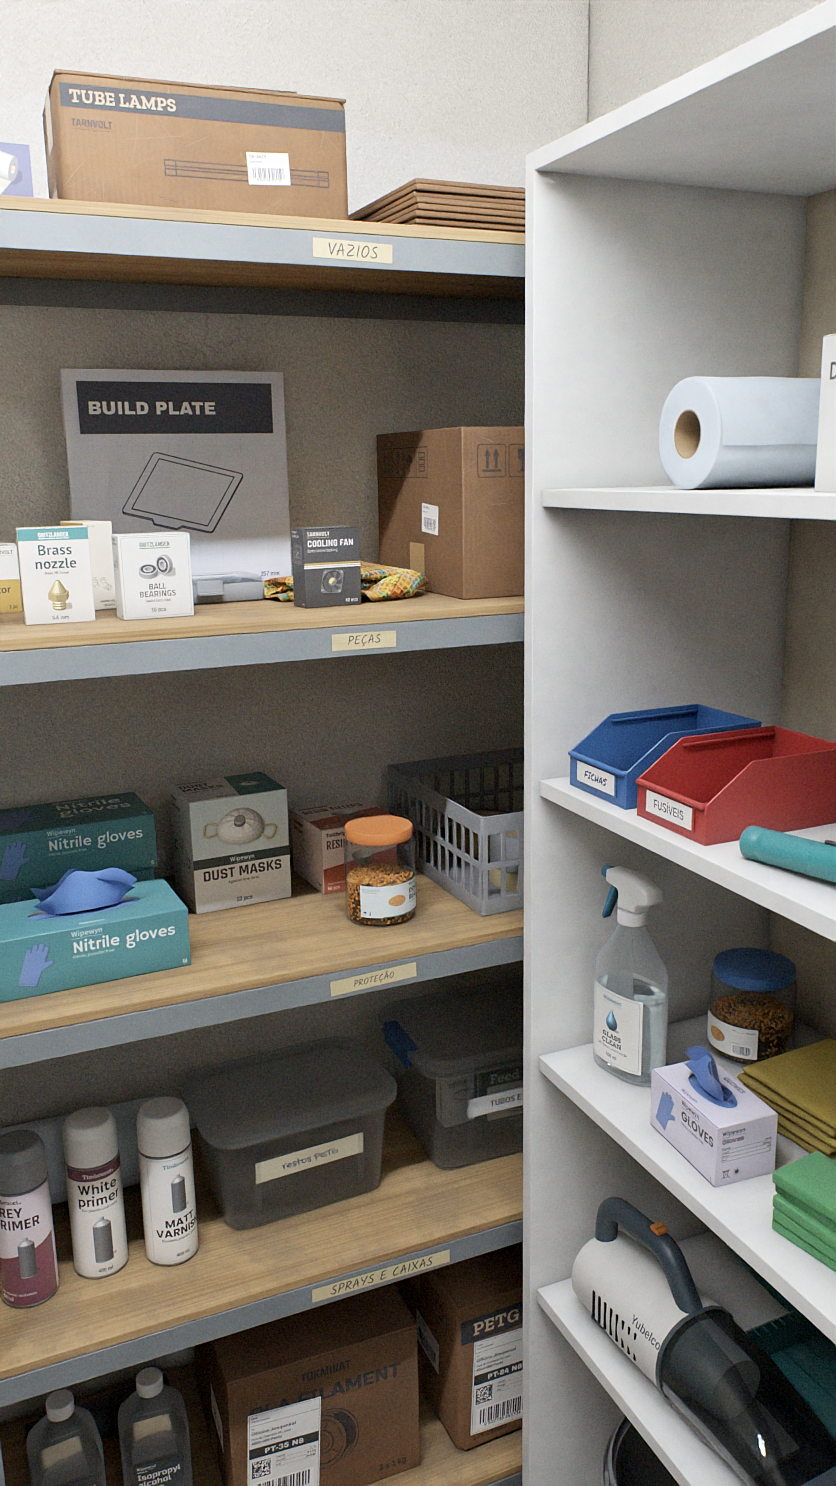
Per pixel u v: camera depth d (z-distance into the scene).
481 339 1.673
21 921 1.283
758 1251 1.026
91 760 1.564
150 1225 1.414
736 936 1.464
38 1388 1.282
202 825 1.460
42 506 1.474
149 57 1.422
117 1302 1.361
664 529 1.299
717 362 1.284
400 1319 1.563
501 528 1.376
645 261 1.222
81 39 1.388
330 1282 1.413
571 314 1.199
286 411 1.578
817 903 0.921
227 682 1.620
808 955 1.420
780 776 1.083
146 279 1.431
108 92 1.140
